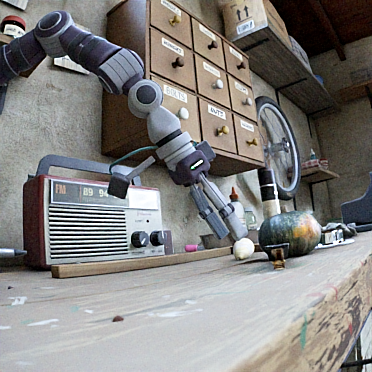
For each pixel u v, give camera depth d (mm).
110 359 67
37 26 366
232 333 85
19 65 371
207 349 73
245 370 62
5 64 358
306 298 117
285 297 126
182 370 59
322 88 1949
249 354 67
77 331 92
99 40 359
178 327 97
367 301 188
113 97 746
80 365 61
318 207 2094
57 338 82
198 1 1362
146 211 546
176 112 741
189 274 271
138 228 521
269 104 1462
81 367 60
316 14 2036
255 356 67
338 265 195
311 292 127
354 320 150
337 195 2348
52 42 371
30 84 609
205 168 359
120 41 775
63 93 682
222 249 512
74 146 682
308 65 1841
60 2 711
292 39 1745
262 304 119
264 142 1518
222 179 1172
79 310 127
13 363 57
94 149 729
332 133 2443
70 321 106
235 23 1418
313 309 103
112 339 84
